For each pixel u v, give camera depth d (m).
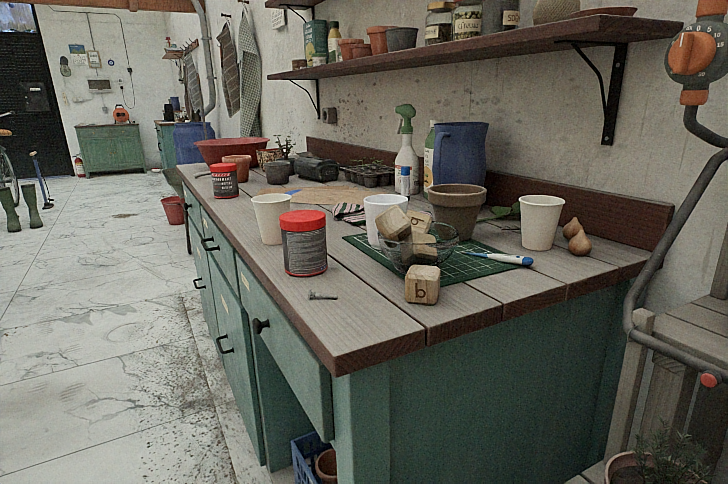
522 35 0.724
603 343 0.831
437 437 0.674
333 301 0.625
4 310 2.536
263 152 1.687
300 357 0.655
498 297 0.625
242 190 1.409
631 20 0.636
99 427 1.607
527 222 0.795
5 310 2.535
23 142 6.654
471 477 0.747
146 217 4.486
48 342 2.185
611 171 0.848
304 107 2.236
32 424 1.630
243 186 1.458
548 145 0.967
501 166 1.102
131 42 6.924
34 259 3.353
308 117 2.212
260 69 2.791
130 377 1.893
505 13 0.859
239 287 1.077
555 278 0.687
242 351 1.181
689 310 0.659
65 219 4.482
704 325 0.616
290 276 0.716
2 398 1.777
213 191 1.294
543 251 0.801
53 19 6.404
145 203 5.099
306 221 0.679
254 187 1.437
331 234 0.929
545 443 0.832
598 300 0.782
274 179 1.464
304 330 0.578
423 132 1.371
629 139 0.807
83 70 6.735
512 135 1.052
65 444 1.530
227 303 1.284
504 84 1.047
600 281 0.705
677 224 0.620
